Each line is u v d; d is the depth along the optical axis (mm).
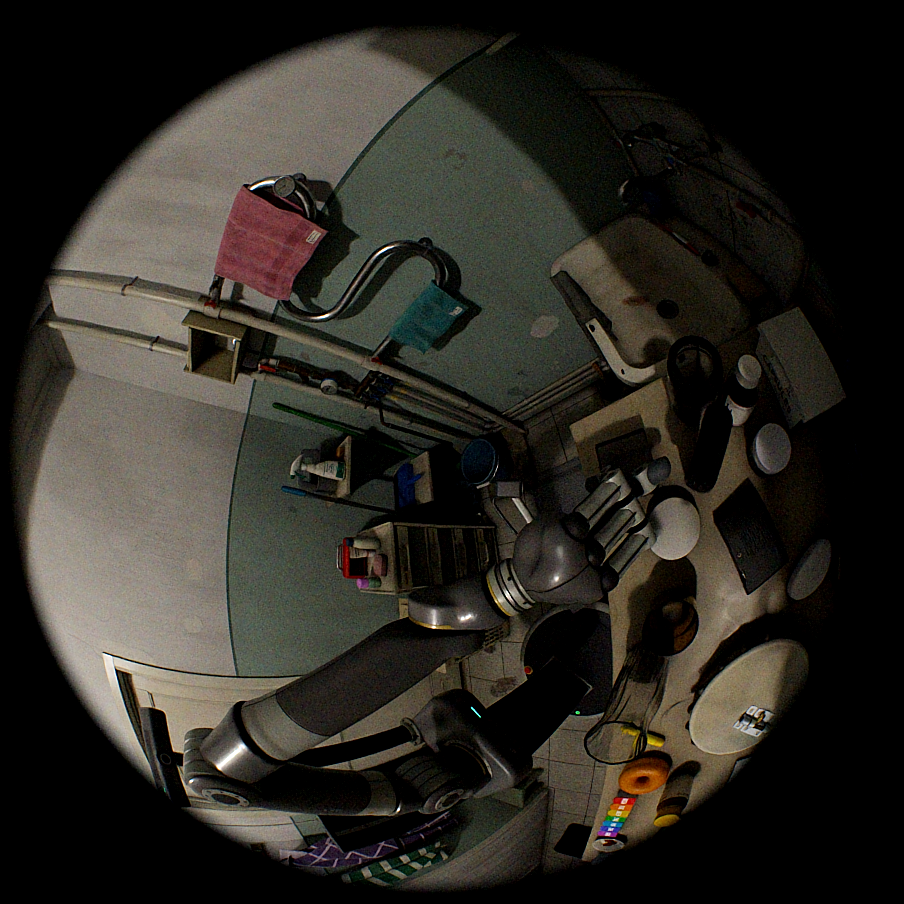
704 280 298
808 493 94
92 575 310
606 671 662
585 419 420
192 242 344
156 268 336
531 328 910
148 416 731
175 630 542
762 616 114
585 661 743
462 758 314
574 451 1278
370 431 1494
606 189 368
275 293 544
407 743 980
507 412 1410
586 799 422
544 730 476
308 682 176
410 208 476
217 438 997
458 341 958
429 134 282
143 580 522
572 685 686
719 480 227
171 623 543
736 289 211
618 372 447
